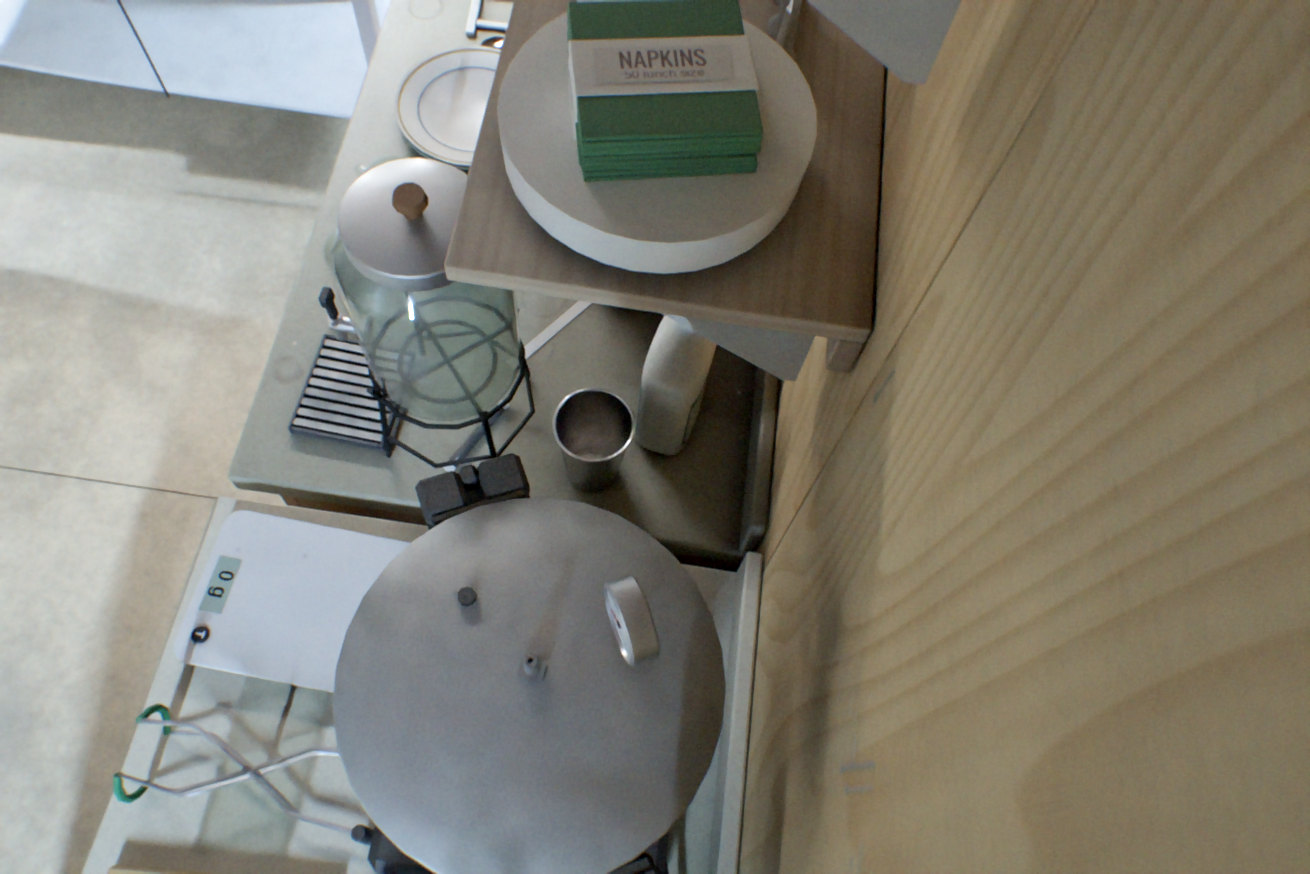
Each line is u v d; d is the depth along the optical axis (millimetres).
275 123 2459
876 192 720
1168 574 268
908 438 545
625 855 692
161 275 2253
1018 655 358
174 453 2073
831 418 777
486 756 696
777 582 921
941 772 418
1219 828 233
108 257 2264
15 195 2318
